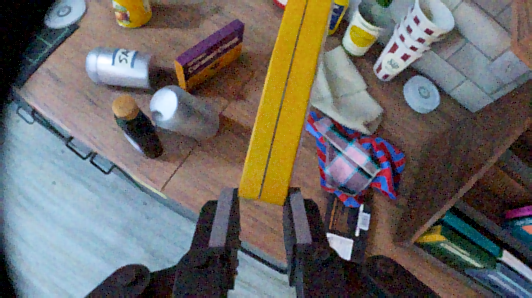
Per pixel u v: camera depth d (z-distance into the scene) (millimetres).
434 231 490
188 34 552
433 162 588
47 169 1156
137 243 1204
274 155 110
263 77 576
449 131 596
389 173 566
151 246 1219
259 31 605
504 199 559
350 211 529
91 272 1112
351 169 561
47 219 1105
